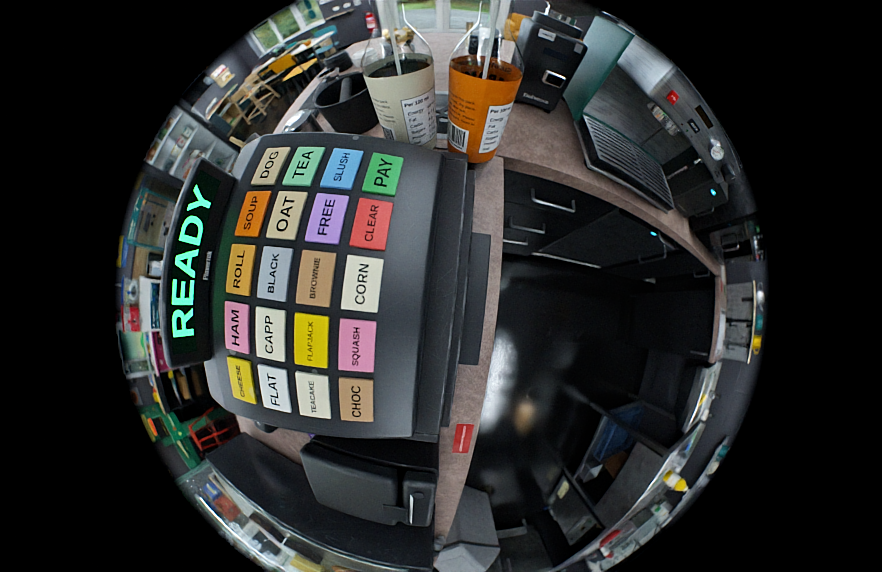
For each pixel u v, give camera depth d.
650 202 0.311
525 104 0.319
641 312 1.033
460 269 0.224
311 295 0.148
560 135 0.316
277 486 0.177
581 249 0.844
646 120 0.157
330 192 0.154
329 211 0.151
